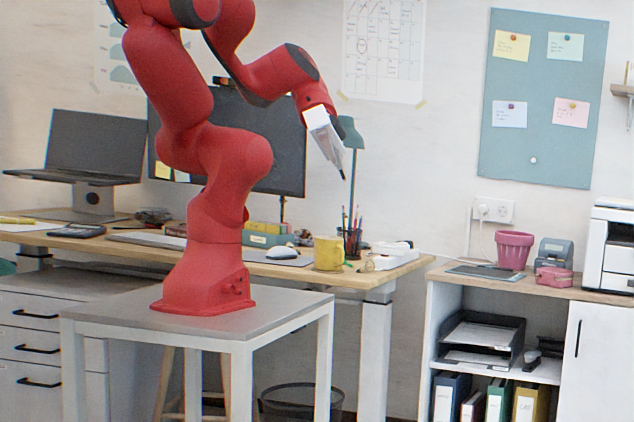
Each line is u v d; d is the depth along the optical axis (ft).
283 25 8.881
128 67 9.107
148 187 9.427
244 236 8.076
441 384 8.296
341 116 7.875
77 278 8.019
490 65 8.786
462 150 9.064
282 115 8.084
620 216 7.716
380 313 8.222
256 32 8.920
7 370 7.595
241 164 5.225
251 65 5.826
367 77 8.945
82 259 9.697
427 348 8.069
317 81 6.038
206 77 9.076
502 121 8.914
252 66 5.817
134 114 9.235
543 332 9.392
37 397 7.639
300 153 8.162
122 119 8.792
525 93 8.830
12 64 9.199
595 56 8.686
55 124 8.698
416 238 9.342
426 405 8.307
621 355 7.880
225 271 5.417
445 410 8.361
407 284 9.480
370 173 9.201
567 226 9.182
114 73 9.136
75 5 8.992
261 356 9.828
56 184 9.499
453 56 8.830
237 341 4.926
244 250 7.733
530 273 8.646
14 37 9.125
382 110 9.023
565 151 8.947
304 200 9.330
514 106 8.868
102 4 8.965
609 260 7.818
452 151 9.075
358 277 7.157
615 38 8.665
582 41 8.656
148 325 4.923
